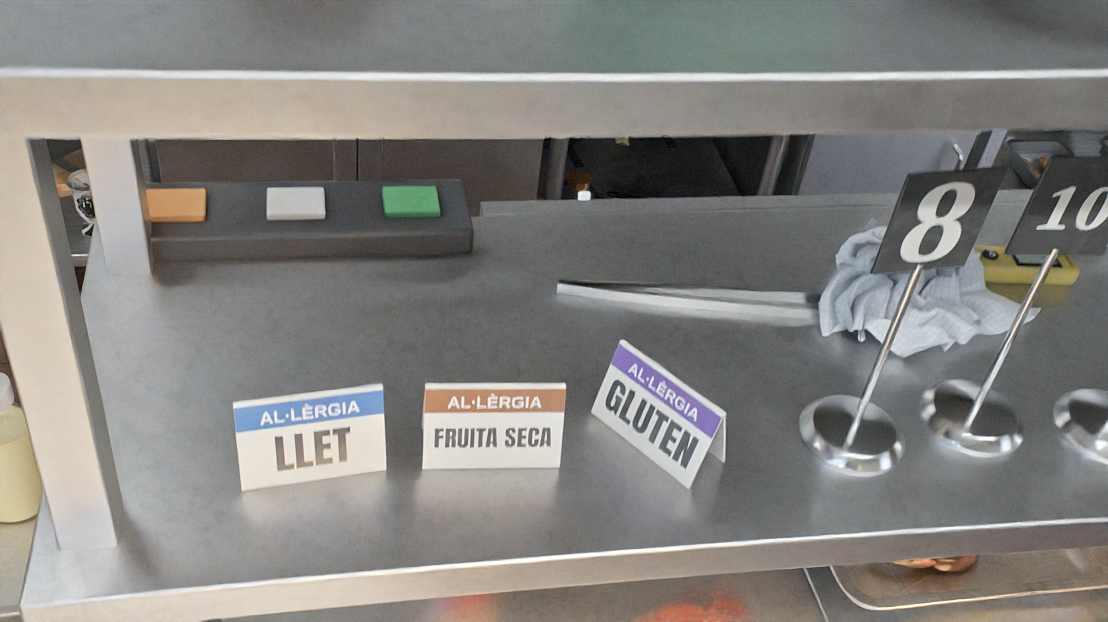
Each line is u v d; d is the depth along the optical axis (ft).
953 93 1.653
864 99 1.633
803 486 2.429
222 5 1.569
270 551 2.169
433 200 2.916
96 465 2.004
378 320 2.688
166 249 2.747
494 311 2.754
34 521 4.034
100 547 2.142
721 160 10.397
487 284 2.828
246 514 2.228
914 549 2.408
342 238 2.813
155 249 2.742
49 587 2.070
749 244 3.065
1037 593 4.081
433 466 2.354
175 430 2.372
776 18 1.713
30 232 1.676
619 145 10.419
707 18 1.692
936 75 1.631
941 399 2.615
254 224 2.798
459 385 2.293
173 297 2.677
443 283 2.814
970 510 2.428
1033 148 10.970
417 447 2.400
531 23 1.625
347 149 8.055
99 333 2.564
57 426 1.930
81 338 1.874
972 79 1.643
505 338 2.685
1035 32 1.754
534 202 3.124
